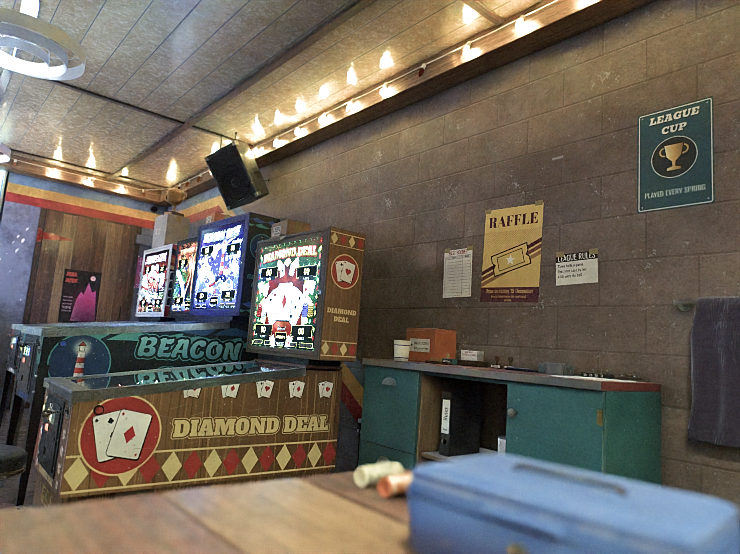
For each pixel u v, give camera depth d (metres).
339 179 4.163
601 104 2.569
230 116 4.421
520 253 2.796
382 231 3.676
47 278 6.149
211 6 2.967
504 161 2.963
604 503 0.435
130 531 0.520
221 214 4.065
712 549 0.398
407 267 3.434
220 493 0.670
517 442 2.107
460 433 2.542
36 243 6.119
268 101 4.091
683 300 2.084
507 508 0.454
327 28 3.053
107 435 2.152
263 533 0.542
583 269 2.516
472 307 2.986
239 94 4.010
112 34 3.324
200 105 4.253
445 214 3.247
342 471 3.632
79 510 0.569
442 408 2.543
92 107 4.449
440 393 2.640
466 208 3.125
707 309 2.002
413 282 3.372
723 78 2.175
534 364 2.640
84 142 5.308
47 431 2.290
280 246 3.156
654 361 2.219
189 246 4.701
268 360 3.071
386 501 0.690
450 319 3.096
